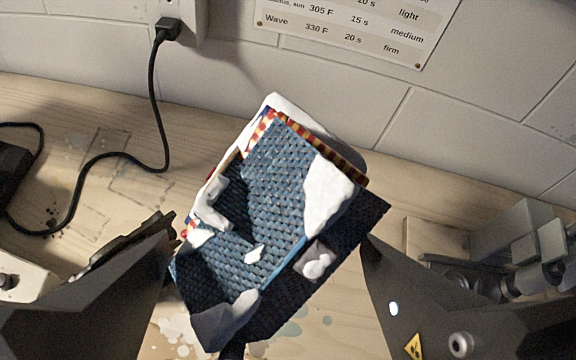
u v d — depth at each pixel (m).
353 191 0.086
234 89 0.529
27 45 0.509
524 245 0.355
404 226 0.501
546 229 0.330
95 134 0.526
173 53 0.484
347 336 0.412
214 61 0.485
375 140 0.563
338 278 0.454
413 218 0.500
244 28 0.424
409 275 0.088
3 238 0.408
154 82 0.548
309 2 0.370
